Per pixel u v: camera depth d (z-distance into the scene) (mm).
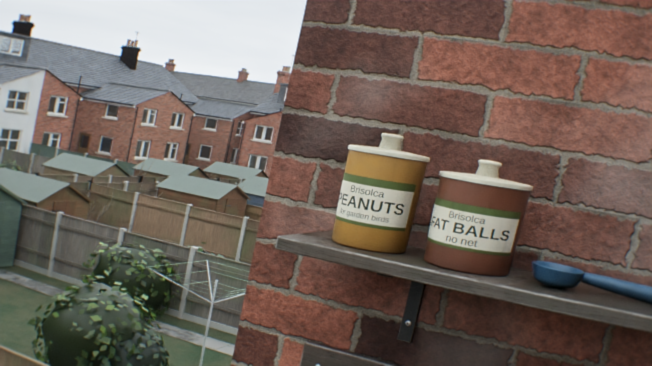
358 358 1098
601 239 979
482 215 904
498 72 1039
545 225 1011
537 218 1015
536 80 1017
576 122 995
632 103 964
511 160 1031
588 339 983
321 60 1151
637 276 958
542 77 1014
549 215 1009
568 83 999
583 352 985
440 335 1069
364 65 1122
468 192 909
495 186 900
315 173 1153
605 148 979
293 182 1168
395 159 960
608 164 977
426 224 1080
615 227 972
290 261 1168
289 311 1168
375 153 961
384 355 1103
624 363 962
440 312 1069
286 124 1174
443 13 1072
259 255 1190
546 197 1011
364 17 1123
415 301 1078
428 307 1077
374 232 969
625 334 962
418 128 1087
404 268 914
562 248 1001
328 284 1141
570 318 994
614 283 883
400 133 1098
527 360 1016
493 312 1038
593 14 985
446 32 1070
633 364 956
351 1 1131
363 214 970
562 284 881
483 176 936
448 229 922
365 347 1115
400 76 1099
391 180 963
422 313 1080
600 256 979
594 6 984
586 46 989
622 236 968
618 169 971
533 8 1019
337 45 1140
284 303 1171
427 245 958
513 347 1025
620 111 970
